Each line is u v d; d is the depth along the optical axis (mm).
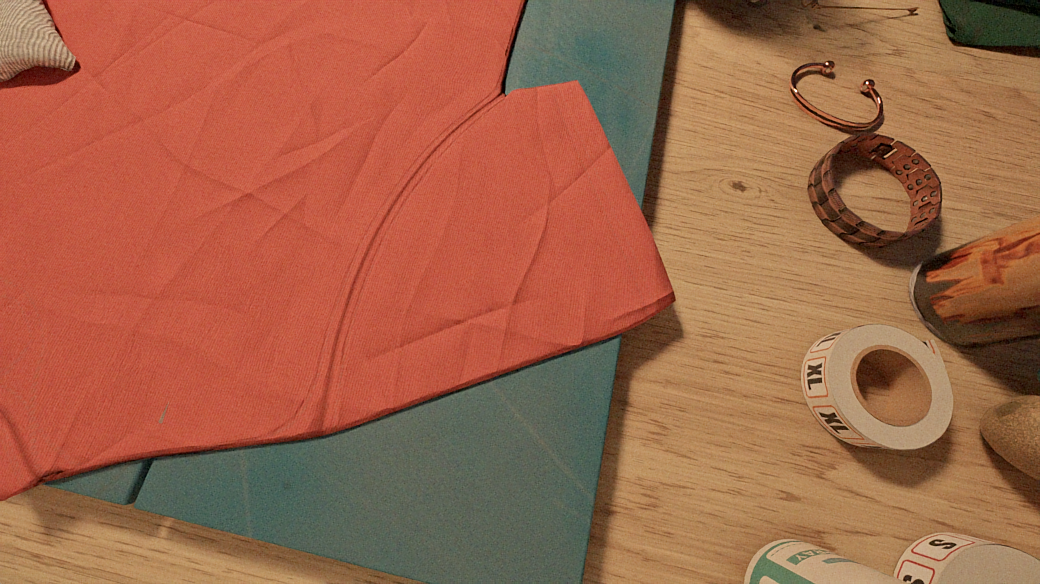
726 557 226
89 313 229
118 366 223
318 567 220
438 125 269
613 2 307
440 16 294
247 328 229
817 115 304
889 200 290
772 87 315
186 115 266
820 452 242
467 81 281
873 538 230
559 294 237
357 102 272
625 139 274
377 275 239
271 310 232
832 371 232
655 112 281
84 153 257
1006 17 334
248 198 251
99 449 212
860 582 166
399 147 263
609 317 236
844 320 265
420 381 224
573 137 267
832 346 237
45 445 210
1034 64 327
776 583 195
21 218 243
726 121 305
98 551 220
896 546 229
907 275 274
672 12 306
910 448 221
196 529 224
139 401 218
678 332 260
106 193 249
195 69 276
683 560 225
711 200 287
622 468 237
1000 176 297
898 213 287
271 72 277
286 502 209
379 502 210
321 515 208
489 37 291
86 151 257
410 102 273
